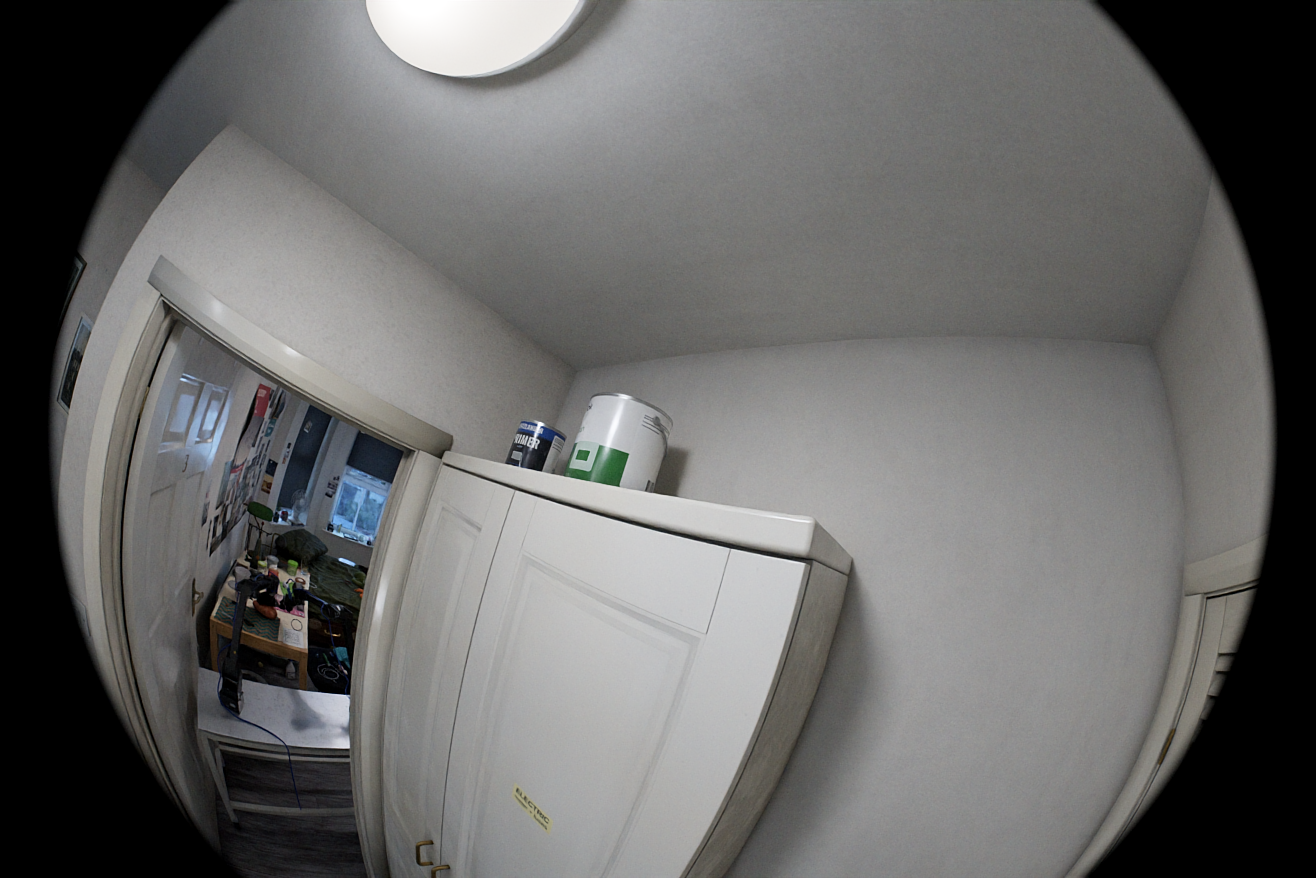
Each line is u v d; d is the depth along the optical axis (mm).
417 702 431
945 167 226
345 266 503
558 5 142
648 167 369
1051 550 253
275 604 958
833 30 145
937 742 239
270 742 336
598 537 340
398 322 626
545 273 632
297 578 1473
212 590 763
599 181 404
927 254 343
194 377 340
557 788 232
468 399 781
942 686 278
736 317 618
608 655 279
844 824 235
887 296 442
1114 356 231
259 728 344
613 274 594
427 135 327
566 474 535
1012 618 258
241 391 912
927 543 376
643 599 282
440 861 222
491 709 331
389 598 591
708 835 155
